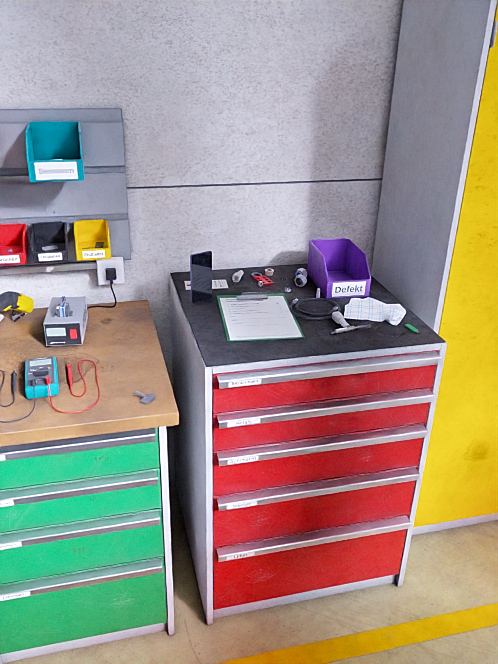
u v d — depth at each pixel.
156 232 2.246
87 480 1.737
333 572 2.178
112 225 2.160
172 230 2.257
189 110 2.090
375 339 1.853
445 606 2.228
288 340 1.833
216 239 2.314
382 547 2.185
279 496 1.913
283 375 1.720
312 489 1.942
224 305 2.029
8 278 2.186
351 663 2.022
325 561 2.143
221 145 2.167
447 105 1.878
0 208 2.044
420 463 2.047
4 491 1.689
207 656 2.030
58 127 1.975
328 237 2.424
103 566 1.897
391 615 2.188
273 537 2.034
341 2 2.060
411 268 2.179
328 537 2.047
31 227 2.095
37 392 1.698
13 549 1.782
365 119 2.254
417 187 2.091
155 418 1.657
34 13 1.861
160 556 1.937
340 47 2.122
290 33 2.063
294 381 1.780
